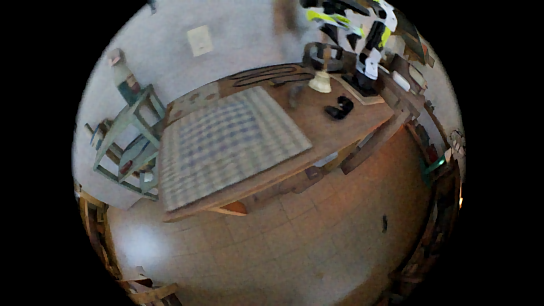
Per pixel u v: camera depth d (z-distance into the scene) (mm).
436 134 664
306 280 608
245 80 392
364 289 420
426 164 950
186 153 237
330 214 855
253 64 431
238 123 273
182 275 571
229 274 645
